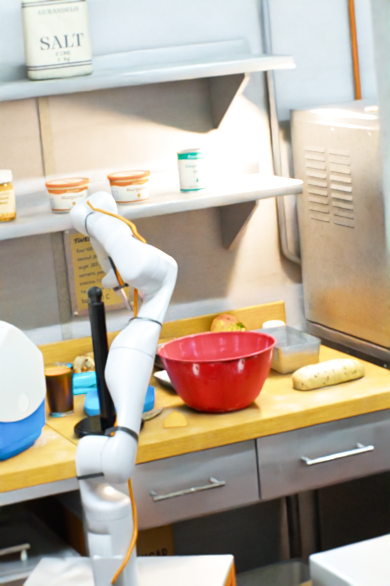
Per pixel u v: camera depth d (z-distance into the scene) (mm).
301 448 3636
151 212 3914
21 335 3427
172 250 4254
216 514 4435
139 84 4141
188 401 3633
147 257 3132
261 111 4301
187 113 4211
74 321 4167
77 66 3866
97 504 3000
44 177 4071
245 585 4115
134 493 3475
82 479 2994
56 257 4116
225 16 4213
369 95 4434
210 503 3559
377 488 4165
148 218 4210
